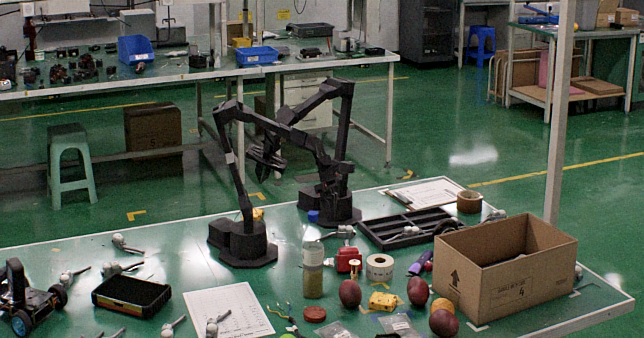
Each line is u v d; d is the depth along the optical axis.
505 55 7.640
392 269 2.246
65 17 7.625
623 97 7.563
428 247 2.461
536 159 6.099
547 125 7.070
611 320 3.669
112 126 6.884
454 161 6.029
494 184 5.535
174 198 5.206
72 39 7.935
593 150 6.349
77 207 5.017
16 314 1.866
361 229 2.569
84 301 2.084
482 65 9.542
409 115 7.335
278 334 1.950
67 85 4.632
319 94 2.525
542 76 7.594
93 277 2.223
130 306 2.009
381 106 7.648
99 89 4.752
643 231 4.715
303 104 2.505
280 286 2.200
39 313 1.967
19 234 4.574
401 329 1.955
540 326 1.985
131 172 5.699
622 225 4.811
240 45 5.594
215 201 5.165
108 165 5.846
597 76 7.994
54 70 4.787
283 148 6.302
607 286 2.193
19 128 6.809
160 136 5.993
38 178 5.542
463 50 10.210
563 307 2.080
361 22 6.142
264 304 2.098
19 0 4.776
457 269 2.053
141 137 5.919
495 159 6.088
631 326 3.608
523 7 7.444
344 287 2.060
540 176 5.709
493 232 2.255
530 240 2.312
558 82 2.260
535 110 7.600
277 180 5.487
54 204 4.949
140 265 2.308
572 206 5.128
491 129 6.914
